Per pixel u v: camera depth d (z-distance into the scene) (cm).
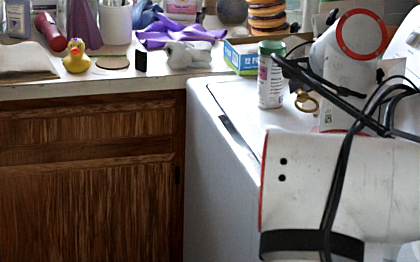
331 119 152.2
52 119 264.7
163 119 272.6
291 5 306.9
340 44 152.9
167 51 274.3
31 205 272.4
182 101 274.1
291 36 270.8
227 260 240.3
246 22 309.5
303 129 237.6
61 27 300.2
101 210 278.2
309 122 241.4
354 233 112.5
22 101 262.8
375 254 187.5
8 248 275.5
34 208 272.9
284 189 112.6
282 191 112.7
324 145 114.4
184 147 279.4
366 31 154.1
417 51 264.2
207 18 312.0
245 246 224.7
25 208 272.3
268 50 242.2
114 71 268.7
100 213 278.4
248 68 268.0
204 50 273.6
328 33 157.2
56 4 307.0
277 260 113.0
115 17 283.8
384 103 151.5
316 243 109.7
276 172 112.9
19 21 287.3
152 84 267.3
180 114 275.4
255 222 216.1
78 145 269.7
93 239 280.9
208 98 253.7
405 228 112.6
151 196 280.4
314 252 110.5
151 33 292.4
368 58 153.3
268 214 113.8
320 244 109.5
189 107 265.9
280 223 112.4
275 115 244.6
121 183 276.6
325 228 110.1
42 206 273.3
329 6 288.7
